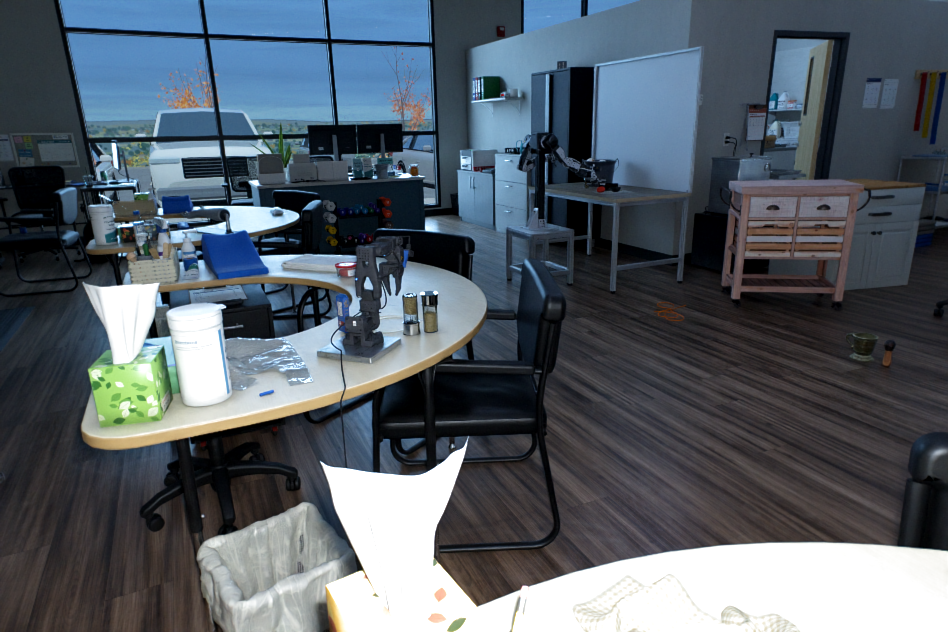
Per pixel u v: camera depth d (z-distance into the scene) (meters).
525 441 2.700
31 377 3.564
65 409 3.139
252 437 2.798
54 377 3.554
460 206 8.950
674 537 2.061
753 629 0.670
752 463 2.491
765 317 4.305
